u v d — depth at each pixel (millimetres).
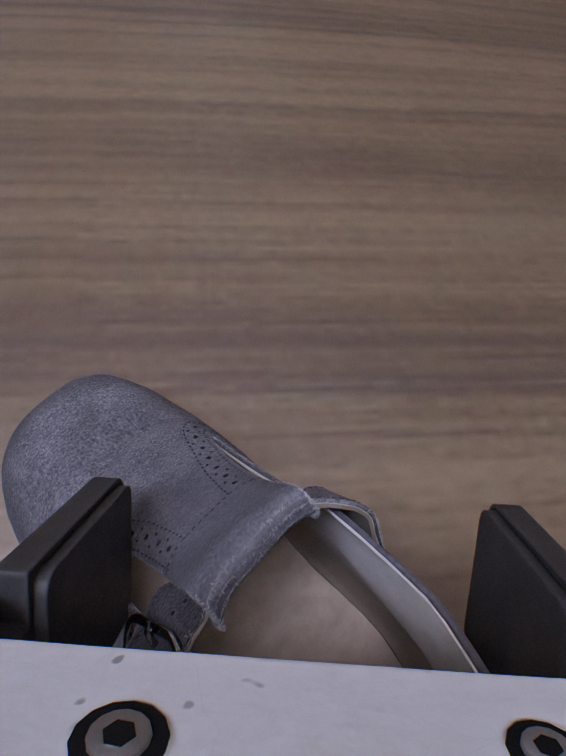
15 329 182
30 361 177
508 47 293
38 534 82
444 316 203
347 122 249
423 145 247
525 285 214
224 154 231
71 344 182
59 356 179
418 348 195
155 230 208
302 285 203
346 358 190
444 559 161
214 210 215
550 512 172
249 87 253
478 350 197
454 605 156
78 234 203
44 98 236
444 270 213
